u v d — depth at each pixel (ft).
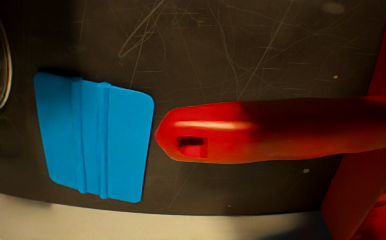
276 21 0.381
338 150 0.292
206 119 0.269
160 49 0.416
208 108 0.283
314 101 0.288
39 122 0.492
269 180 0.579
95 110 0.468
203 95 0.461
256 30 0.392
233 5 0.372
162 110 0.482
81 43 0.411
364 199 0.429
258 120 0.266
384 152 0.379
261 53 0.413
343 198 0.513
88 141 0.512
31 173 0.611
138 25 0.394
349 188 0.492
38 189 0.649
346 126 0.271
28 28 0.393
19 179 0.632
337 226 0.523
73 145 0.520
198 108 0.285
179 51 0.417
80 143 0.508
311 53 0.407
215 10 0.377
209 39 0.404
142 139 0.504
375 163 0.405
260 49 0.409
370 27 0.370
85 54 0.423
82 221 0.695
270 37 0.397
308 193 0.607
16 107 0.491
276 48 0.406
